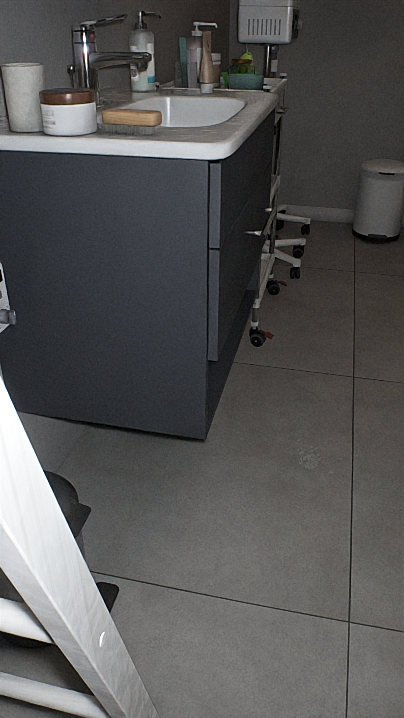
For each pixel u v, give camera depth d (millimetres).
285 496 1396
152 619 1107
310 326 2151
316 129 3004
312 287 2454
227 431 1612
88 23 1086
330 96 2907
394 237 2952
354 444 1565
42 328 1065
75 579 385
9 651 1044
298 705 964
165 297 974
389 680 1001
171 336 1011
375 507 1365
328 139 3016
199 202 877
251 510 1356
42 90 886
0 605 468
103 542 1270
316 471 1473
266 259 2297
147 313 998
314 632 1084
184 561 1228
